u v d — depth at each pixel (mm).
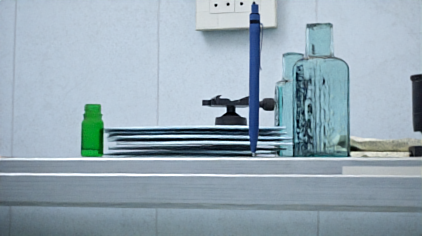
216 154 912
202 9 1299
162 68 1332
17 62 1400
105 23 1366
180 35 1330
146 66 1340
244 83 1295
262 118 1283
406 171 692
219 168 734
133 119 1337
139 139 850
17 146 1386
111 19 1363
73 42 1377
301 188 686
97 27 1369
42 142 1375
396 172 694
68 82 1373
